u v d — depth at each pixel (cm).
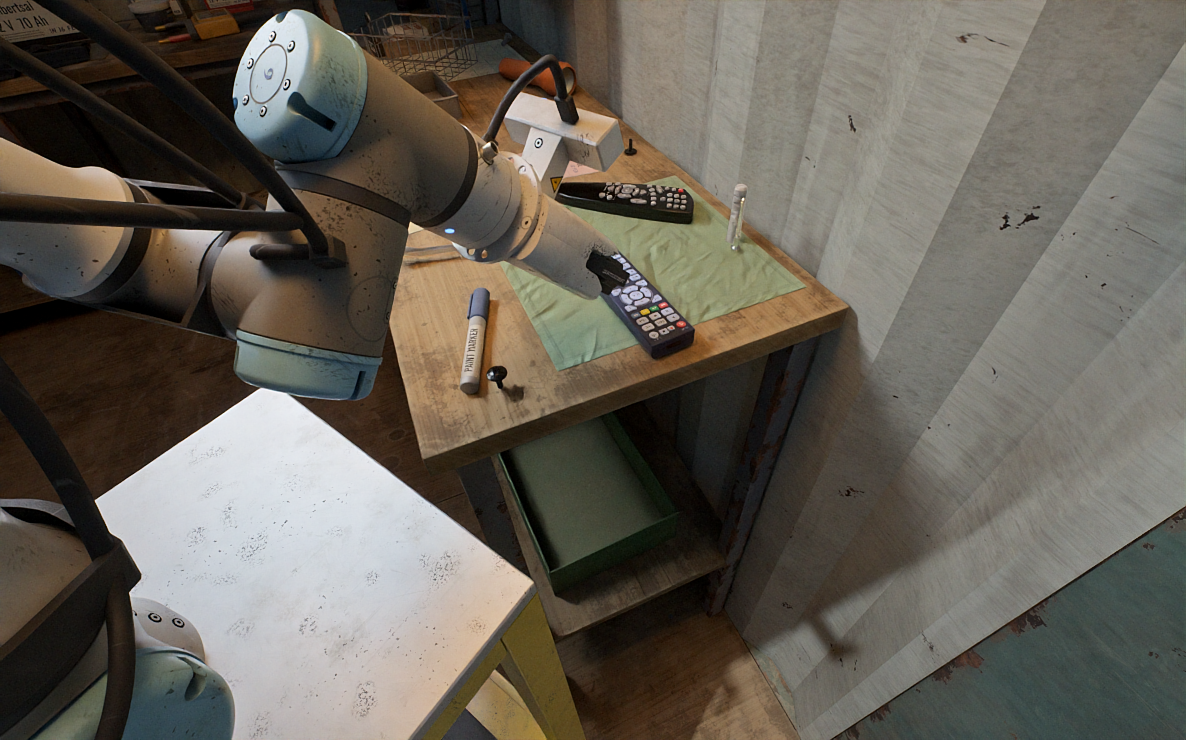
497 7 136.9
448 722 35.1
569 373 50.6
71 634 15.7
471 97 101.8
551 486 114.3
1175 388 33.3
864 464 64.8
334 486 43.2
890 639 69.6
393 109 24.1
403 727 31.5
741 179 66.6
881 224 48.9
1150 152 32.8
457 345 54.1
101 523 16.5
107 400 182.9
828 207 58.9
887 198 47.5
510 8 135.6
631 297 54.2
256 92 22.5
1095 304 38.1
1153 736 40.4
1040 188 38.0
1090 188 36.2
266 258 22.6
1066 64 33.5
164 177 232.9
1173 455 33.9
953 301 46.6
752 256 61.7
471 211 30.2
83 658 16.3
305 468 44.6
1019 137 37.1
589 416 49.9
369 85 22.9
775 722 109.2
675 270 60.6
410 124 25.0
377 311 25.5
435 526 40.3
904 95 43.3
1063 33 32.8
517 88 33.5
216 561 39.3
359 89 22.4
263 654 34.7
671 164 78.6
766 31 54.9
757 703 111.7
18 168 20.9
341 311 23.9
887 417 58.5
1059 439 42.4
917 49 41.4
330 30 22.0
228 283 23.9
